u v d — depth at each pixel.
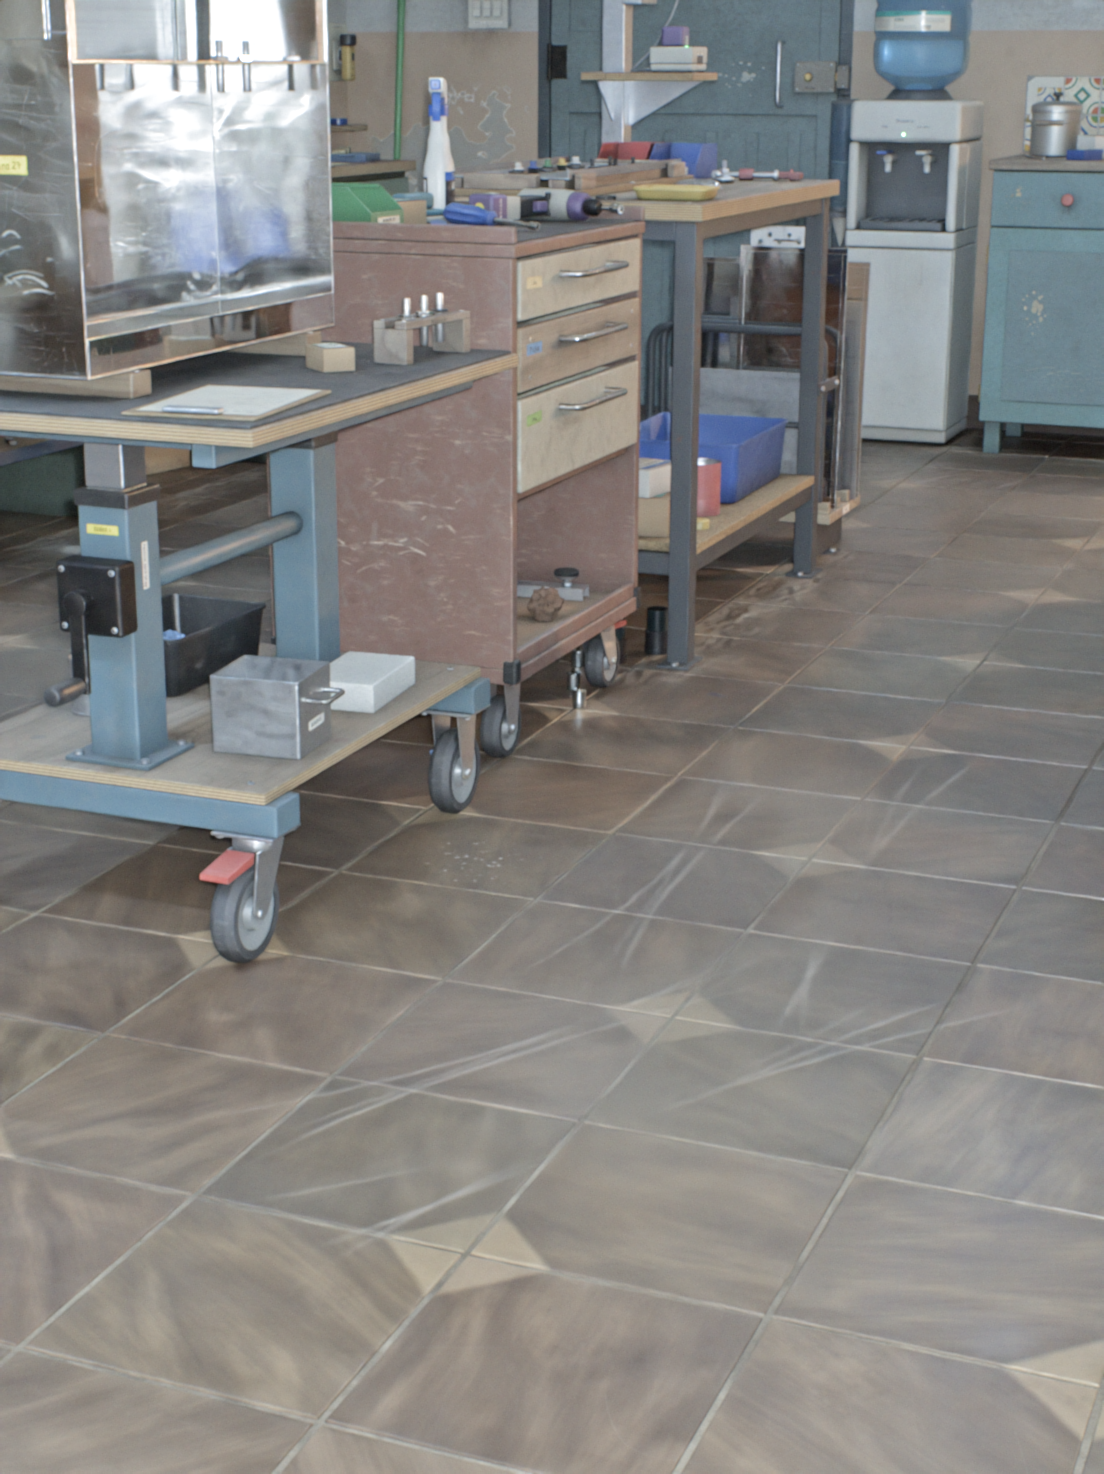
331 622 3.233
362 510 3.464
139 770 2.769
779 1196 2.180
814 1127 2.322
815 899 2.954
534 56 6.982
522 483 3.383
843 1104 2.374
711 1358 1.908
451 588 3.442
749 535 4.376
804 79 6.639
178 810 2.734
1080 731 3.704
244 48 3.028
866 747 3.613
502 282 3.278
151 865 3.071
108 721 2.793
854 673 4.050
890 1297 2.003
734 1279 2.032
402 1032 2.545
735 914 2.901
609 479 3.879
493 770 3.489
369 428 3.422
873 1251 2.081
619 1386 1.867
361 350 3.139
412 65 7.139
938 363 6.343
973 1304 1.993
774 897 2.967
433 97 3.736
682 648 4.080
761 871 3.056
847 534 5.246
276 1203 2.164
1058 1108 2.367
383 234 3.328
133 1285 2.019
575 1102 2.376
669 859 3.101
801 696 3.902
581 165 4.315
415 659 3.499
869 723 3.744
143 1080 2.424
